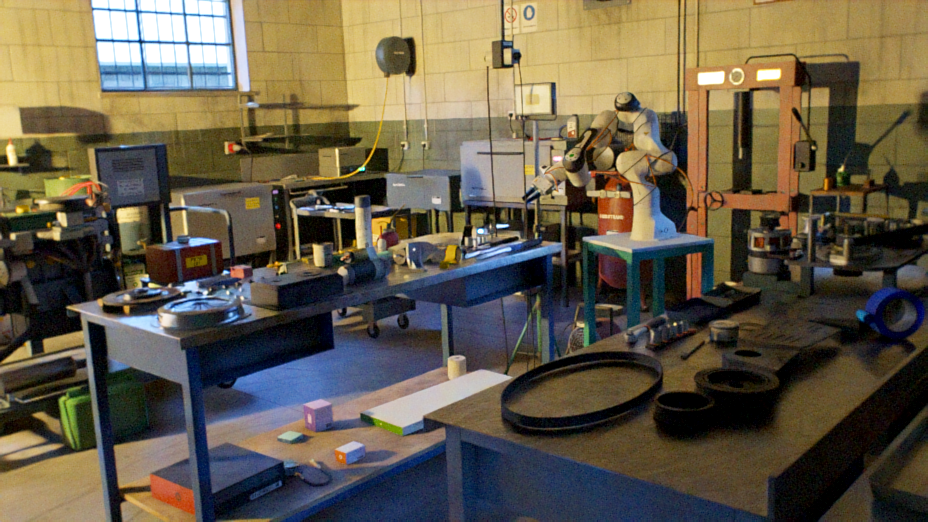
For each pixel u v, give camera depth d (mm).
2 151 5858
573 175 3723
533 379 1799
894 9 4864
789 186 4998
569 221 6605
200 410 2397
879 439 1764
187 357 2351
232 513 2680
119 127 6456
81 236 4008
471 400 1686
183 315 2410
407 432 3269
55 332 4101
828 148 5225
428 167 7529
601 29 6145
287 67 7553
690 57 5727
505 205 6234
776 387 1570
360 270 2900
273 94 7467
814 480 1280
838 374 1753
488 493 1629
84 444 3767
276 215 6871
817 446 1274
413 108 7538
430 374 3993
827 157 5237
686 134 5835
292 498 2766
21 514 3183
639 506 1398
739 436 1454
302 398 4335
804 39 5217
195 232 6334
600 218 5873
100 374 2791
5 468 3616
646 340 2055
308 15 7673
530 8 6525
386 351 5117
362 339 5409
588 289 3848
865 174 5108
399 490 3241
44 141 6058
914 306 1969
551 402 1656
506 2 6673
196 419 2390
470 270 3175
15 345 3840
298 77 7651
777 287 2516
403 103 7586
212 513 2458
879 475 1266
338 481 2878
